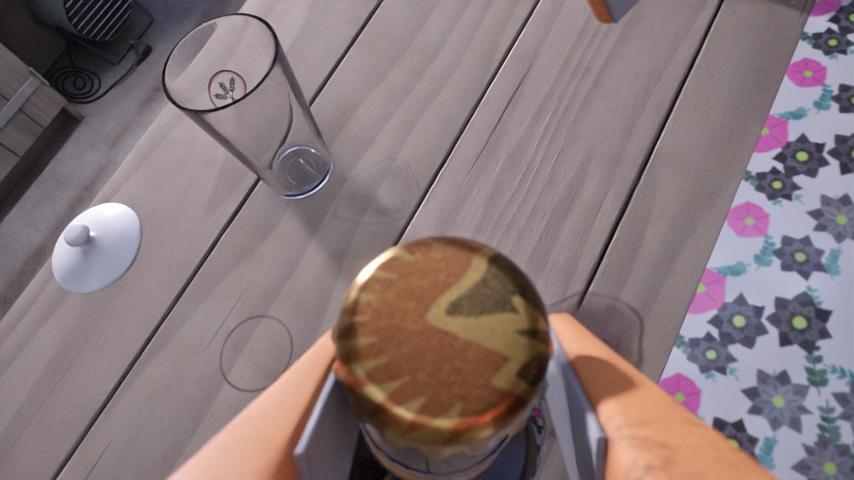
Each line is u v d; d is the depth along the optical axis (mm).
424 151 546
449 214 513
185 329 522
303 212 546
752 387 407
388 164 548
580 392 80
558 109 534
